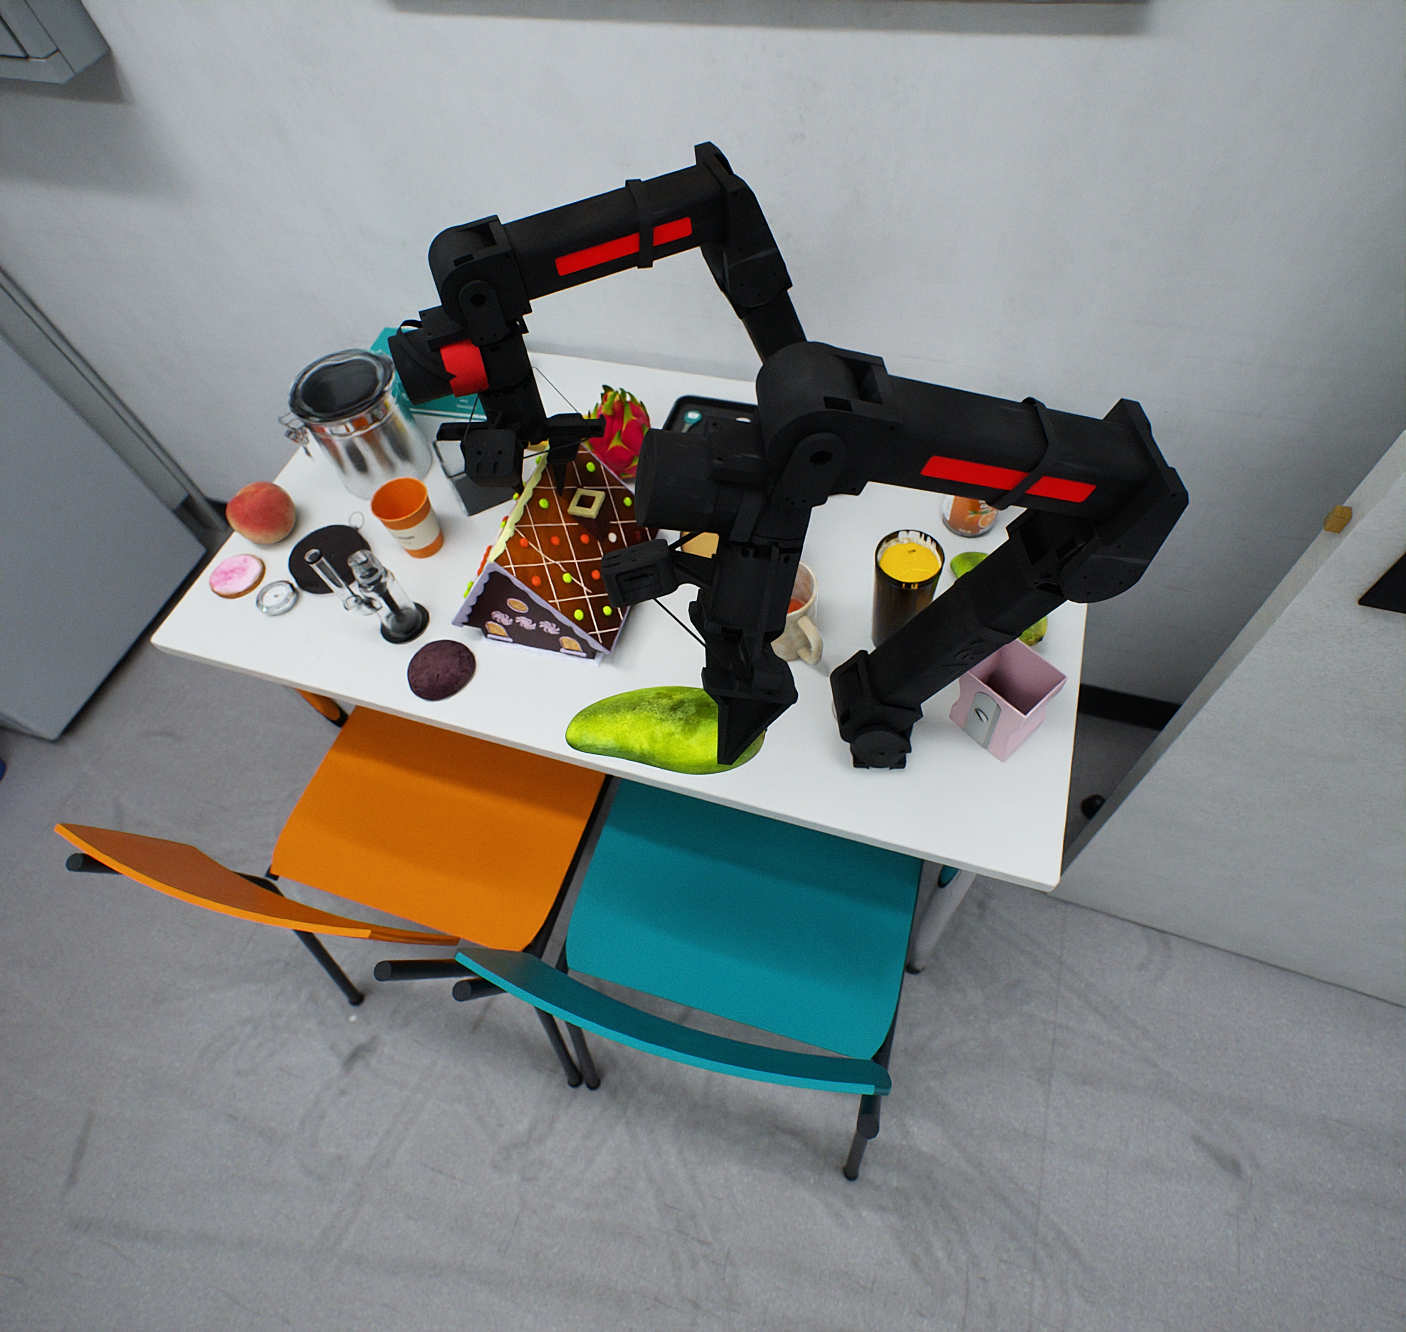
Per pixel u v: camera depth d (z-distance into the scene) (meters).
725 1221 1.283
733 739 0.582
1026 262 0.969
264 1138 1.407
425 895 1.158
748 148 0.962
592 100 0.973
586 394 1.240
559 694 0.962
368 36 0.996
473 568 1.077
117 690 1.946
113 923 1.639
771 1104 1.362
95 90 1.190
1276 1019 1.360
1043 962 1.439
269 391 1.655
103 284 1.542
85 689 1.873
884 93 0.870
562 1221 1.303
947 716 0.901
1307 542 1.170
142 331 1.623
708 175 0.719
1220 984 1.395
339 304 1.388
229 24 1.042
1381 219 0.828
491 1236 1.302
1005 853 0.815
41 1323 1.306
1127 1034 1.368
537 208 1.116
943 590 0.990
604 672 0.973
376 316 1.384
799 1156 1.319
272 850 1.690
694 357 1.244
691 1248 1.269
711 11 0.859
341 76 1.050
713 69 0.904
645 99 0.953
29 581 1.712
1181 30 0.756
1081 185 0.883
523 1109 1.393
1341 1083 1.307
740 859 1.149
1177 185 0.856
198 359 1.641
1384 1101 1.290
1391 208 0.818
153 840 0.987
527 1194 1.327
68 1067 1.502
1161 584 1.325
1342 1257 1.198
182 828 1.736
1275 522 1.159
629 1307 1.238
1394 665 0.760
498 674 0.985
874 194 0.960
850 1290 1.224
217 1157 1.400
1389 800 0.925
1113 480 0.531
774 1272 1.244
